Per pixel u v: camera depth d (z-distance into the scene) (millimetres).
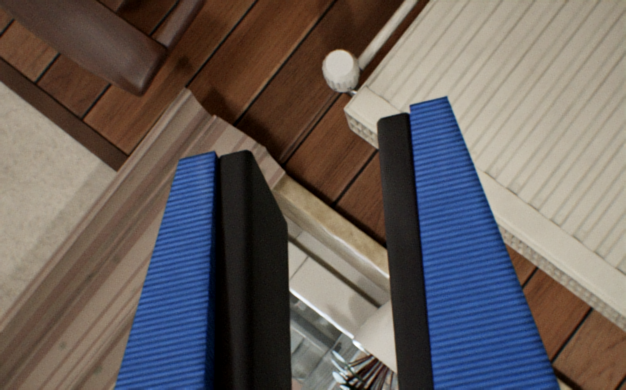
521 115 2033
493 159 2024
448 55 2067
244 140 2116
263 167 2106
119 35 1988
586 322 2096
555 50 2053
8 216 2228
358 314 2301
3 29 2289
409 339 70
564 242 1989
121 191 2110
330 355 5927
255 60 2232
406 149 78
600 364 2081
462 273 70
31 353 2086
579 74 2037
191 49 2247
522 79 2044
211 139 2125
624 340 2085
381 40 2121
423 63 2064
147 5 2270
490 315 68
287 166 2192
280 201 2234
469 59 2058
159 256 77
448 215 73
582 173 2007
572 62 2045
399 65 2067
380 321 2133
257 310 75
